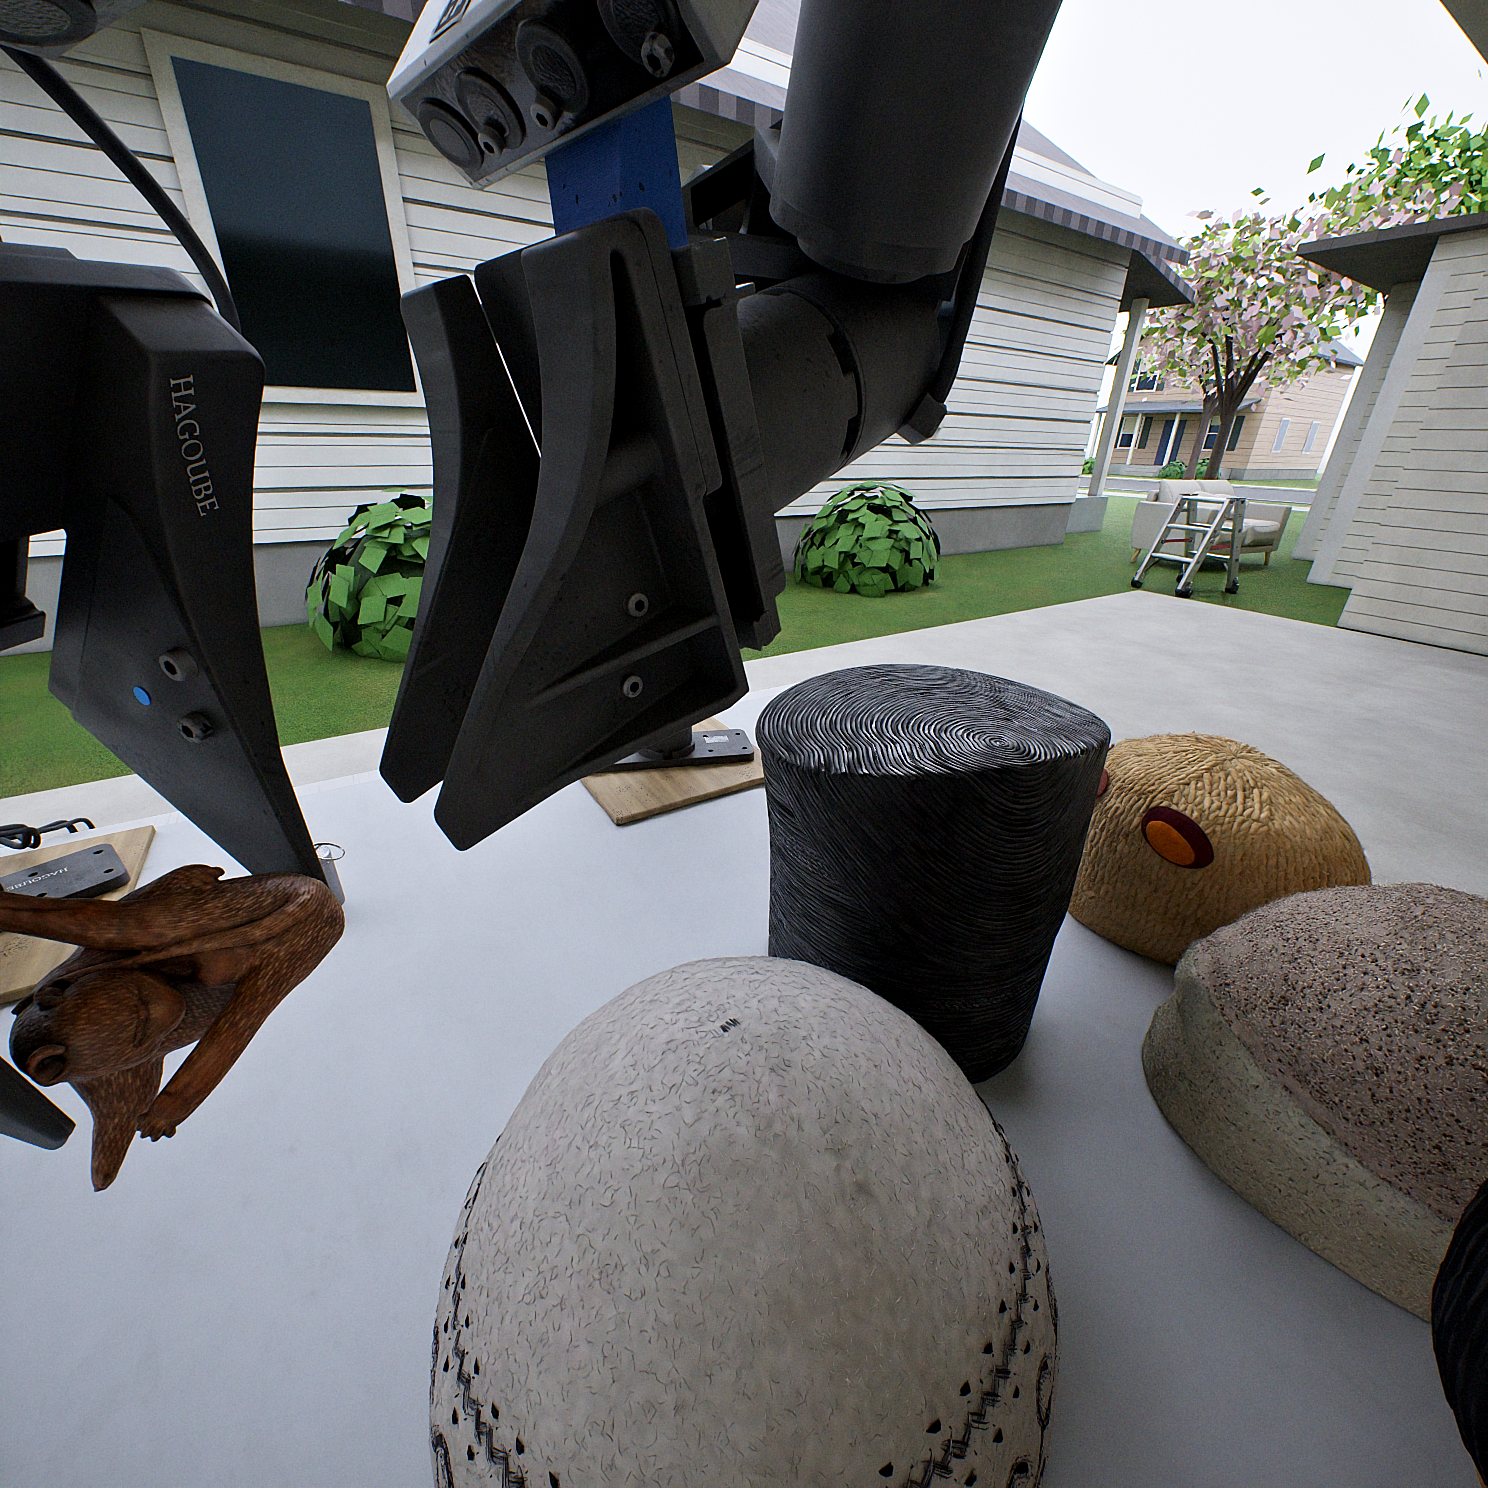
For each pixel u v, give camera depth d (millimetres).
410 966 447
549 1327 163
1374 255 5330
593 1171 179
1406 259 5401
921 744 320
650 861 564
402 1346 258
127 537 109
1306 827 402
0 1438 229
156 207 178
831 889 340
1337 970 279
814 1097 187
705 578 146
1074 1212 309
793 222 165
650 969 449
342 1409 240
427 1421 238
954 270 184
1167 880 425
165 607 115
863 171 147
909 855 309
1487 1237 138
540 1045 391
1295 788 428
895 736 329
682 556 146
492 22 114
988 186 157
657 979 253
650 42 103
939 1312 166
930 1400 156
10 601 134
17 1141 329
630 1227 168
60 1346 254
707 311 123
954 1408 158
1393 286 6168
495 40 117
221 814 143
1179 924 431
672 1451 145
